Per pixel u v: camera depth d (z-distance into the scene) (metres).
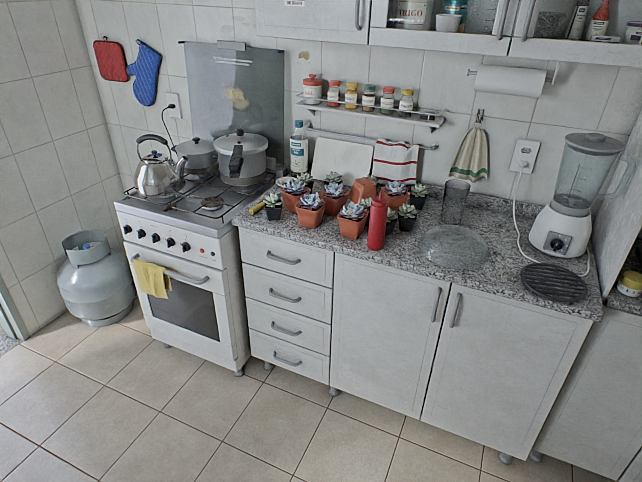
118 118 2.293
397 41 1.251
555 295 1.219
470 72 1.399
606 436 1.439
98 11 2.005
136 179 1.673
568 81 1.366
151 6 1.872
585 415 1.433
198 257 1.650
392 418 1.857
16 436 1.758
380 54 1.567
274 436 1.776
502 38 1.138
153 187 1.657
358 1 1.210
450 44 1.197
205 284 1.702
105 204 2.470
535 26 1.096
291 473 1.647
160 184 1.659
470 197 1.668
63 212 2.237
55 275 2.281
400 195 1.600
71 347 2.172
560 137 1.453
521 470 1.671
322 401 1.924
